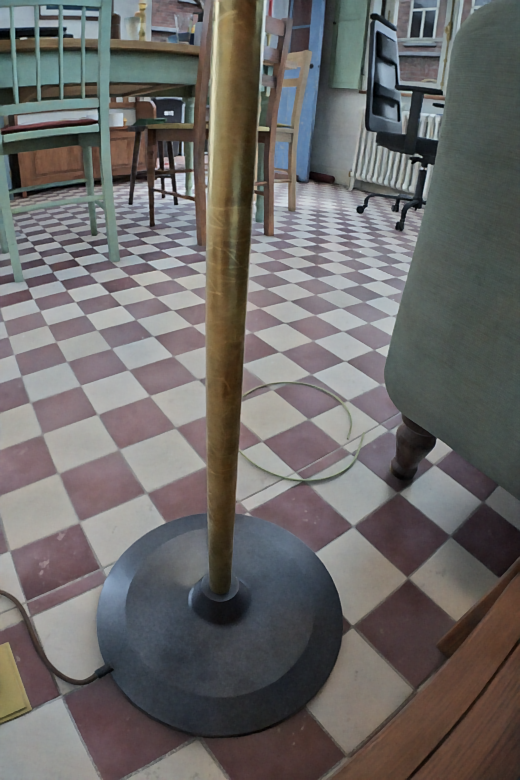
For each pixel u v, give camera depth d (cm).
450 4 203.4
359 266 139.8
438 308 38.6
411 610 41.7
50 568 43.7
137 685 32.6
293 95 294.9
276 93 131.0
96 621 38.1
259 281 120.1
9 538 46.2
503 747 16.7
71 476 55.8
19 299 105.2
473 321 35.7
